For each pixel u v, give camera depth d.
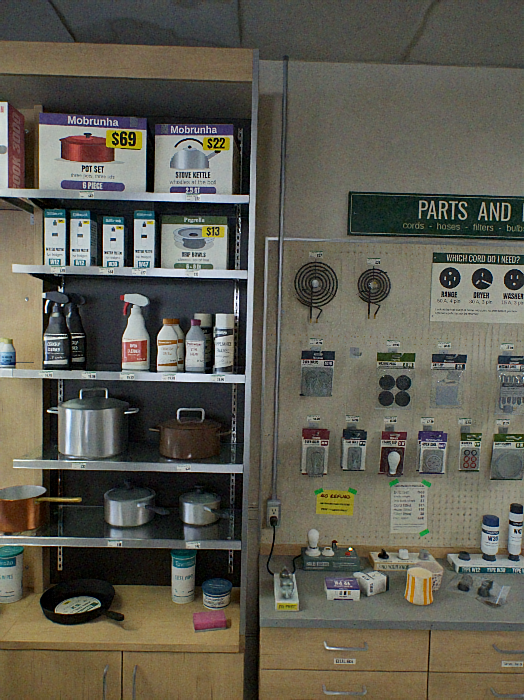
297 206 2.182
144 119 1.800
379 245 2.170
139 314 1.912
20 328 2.093
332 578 1.937
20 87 1.850
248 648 2.293
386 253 2.183
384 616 1.781
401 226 2.179
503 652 1.746
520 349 2.204
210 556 2.189
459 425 2.219
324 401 2.206
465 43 1.986
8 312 2.089
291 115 2.160
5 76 1.767
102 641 1.809
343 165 2.175
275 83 2.152
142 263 1.863
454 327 2.194
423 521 2.242
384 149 2.173
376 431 2.216
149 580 2.192
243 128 2.087
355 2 1.747
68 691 1.817
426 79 2.158
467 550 2.236
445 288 2.182
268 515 2.182
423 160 2.178
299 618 1.759
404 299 2.211
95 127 1.789
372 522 2.240
